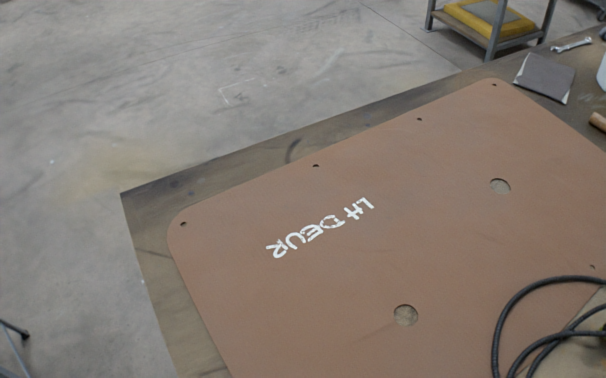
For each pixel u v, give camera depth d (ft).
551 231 1.660
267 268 1.578
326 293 1.497
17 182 5.886
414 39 9.001
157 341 4.163
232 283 1.528
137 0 11.009
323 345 1.346
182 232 1.701
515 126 2.189
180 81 7.856
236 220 1.750
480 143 2.089
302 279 1.542
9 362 3.763
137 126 6.877
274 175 1.942
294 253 1.629
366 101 7.310
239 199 1.836
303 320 1.417
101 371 3.841
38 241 5.075
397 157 2.022
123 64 8.410
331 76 7.898
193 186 1.908
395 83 7.721
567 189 1.836
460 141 2.102
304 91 7.544
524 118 2.241
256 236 1.690
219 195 1.853
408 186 1.882
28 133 6.789
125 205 1.819
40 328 4.137
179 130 6.785
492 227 1.695
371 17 9.802
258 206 1.807
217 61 8.365
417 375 1.251
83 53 8.872
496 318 1.385
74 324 4.228
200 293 1.493
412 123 2.211
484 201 1.804
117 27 9.771
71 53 8.911
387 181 1.907
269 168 1.992
